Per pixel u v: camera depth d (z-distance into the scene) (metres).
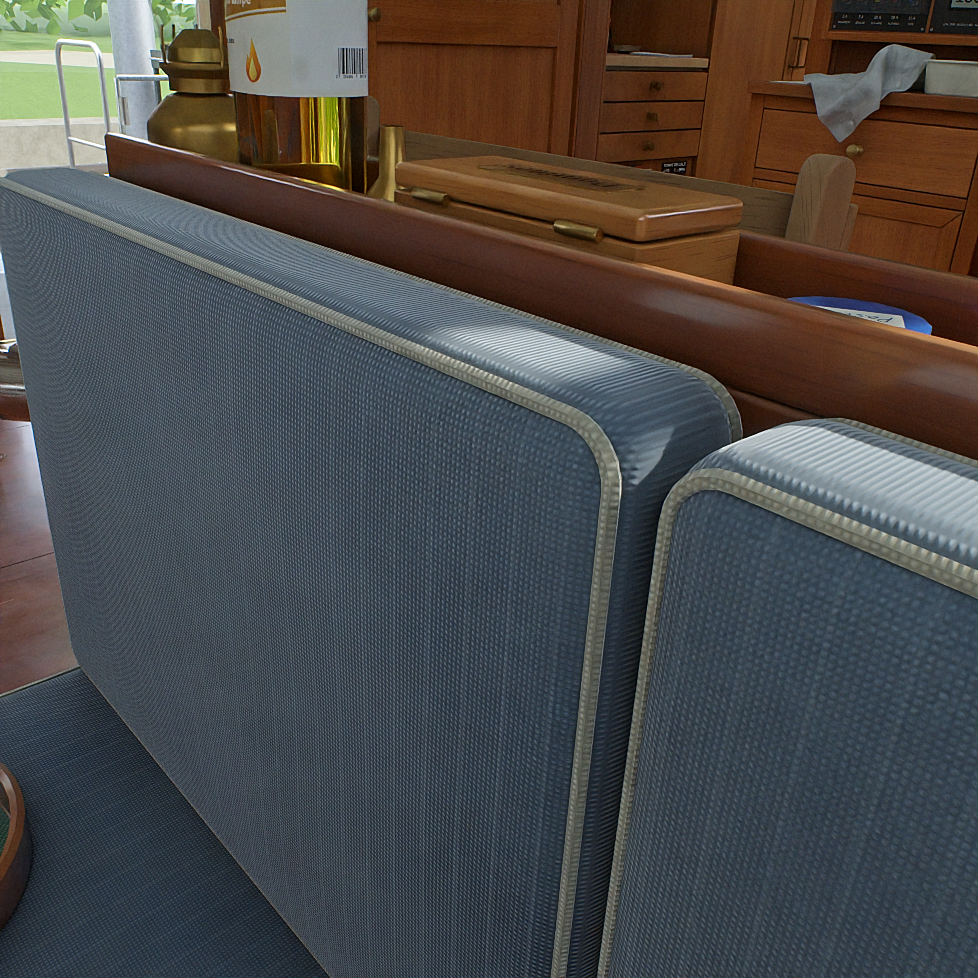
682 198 0.414
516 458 0.318
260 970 0.594
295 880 0.566
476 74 2.621
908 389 0.296
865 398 0.308
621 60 3.032
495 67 2.656
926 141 1.867
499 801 0.379
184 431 0.516
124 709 0.761
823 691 0.247
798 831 0.265
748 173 2.175
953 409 0.287
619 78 3.057
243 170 0.568
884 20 2.108
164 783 0.736
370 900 0.492
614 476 0.294
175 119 0.666
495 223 0.444
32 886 0.645
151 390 0.536
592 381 0.315
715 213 0.410
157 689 0.673
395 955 0.489
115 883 0.649
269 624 0.496
